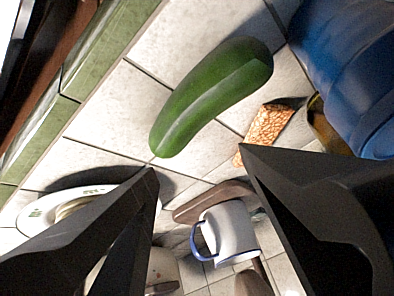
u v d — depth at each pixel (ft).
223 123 0.922
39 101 0.757
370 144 0.421
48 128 0.695
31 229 1.026
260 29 0.637
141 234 0.263
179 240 2.018
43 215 0.976
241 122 0.942
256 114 0.929
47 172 0.848
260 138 0.992
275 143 1.157
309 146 1.292
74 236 0.174
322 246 0.204
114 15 0.512
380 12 0.445
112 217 0.219
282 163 0.199
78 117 0.695
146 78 0.656
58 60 1.123
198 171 1.158
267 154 0.236
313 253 0.202
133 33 0.550
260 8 0.590
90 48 0.554
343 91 0.448
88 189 0.905
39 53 1.741
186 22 0.565
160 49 0.600
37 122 0.678
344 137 0.497
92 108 0.684
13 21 0.851
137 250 0.248
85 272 0.173
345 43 0.465
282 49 0.712
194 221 1.578
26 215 0.924
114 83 0.640
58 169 0.852
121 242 0.259
